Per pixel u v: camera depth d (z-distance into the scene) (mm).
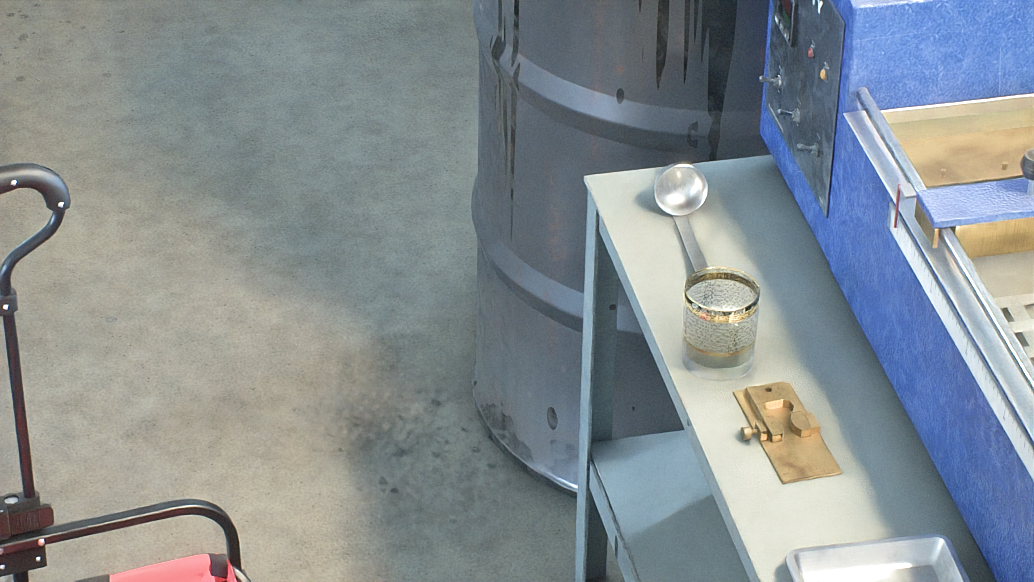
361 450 3865
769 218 3245
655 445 3525
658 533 3393
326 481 3812
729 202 3270
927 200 2819
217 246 4245
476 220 3765
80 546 3705
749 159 3342
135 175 4394
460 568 3675
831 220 3111
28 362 4017
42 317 4102
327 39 4719
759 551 2789
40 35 4724
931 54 3002
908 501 2850
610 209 3258
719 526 3404
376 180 4387
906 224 2864
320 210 4321
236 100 4567
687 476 3478
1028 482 2613
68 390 3967
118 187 4368
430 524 3744
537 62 3470
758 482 2872
